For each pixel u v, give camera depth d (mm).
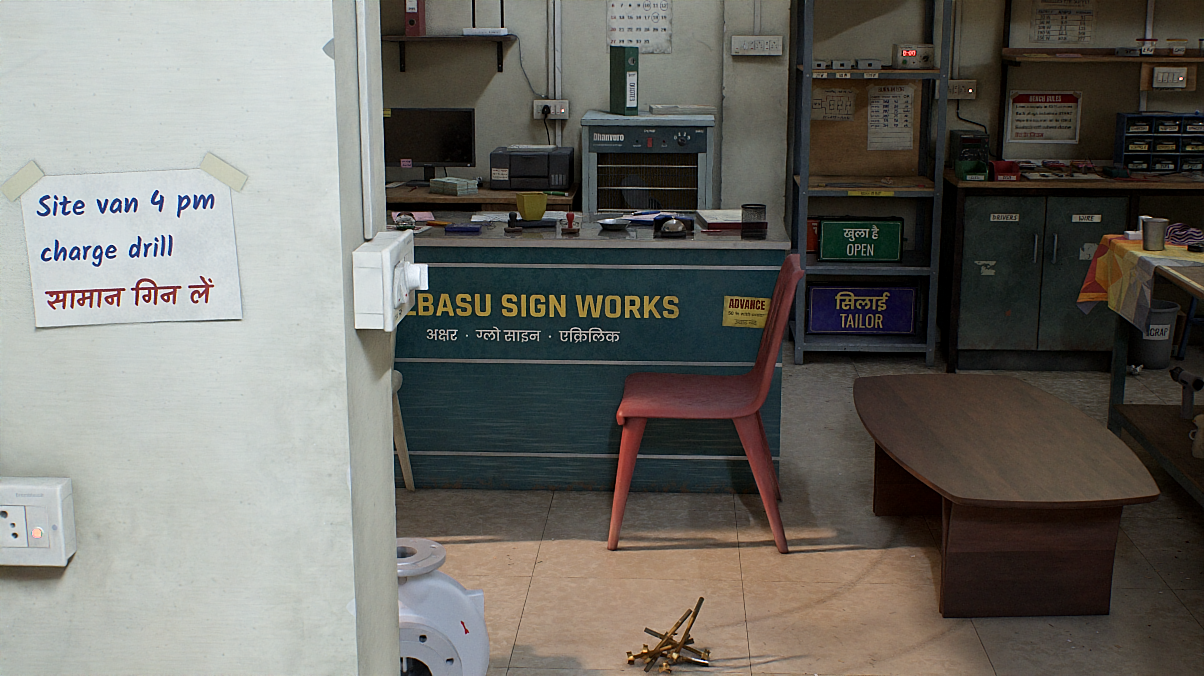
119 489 1558
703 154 6563
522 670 3730
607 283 4916
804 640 3906
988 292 6595
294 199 1481
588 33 7031
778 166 7044
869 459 5428
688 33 7009
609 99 7094
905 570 4381
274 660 1592
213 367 1524
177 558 1572
